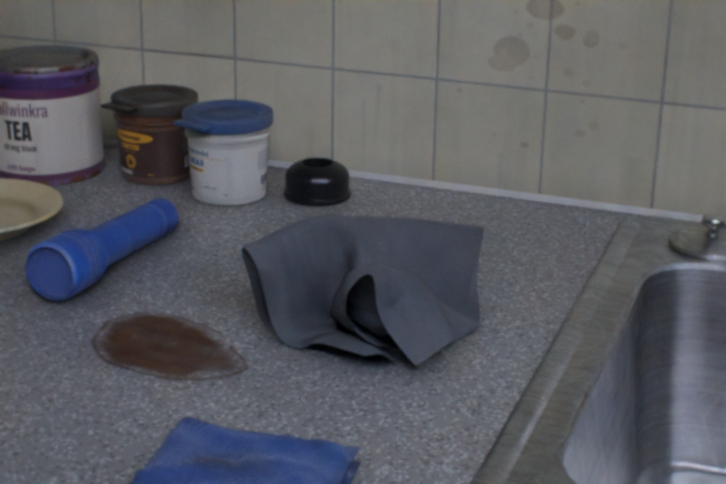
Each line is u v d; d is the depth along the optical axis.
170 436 0.709
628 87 1.088
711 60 1.056
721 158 1.079
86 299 0.921
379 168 1.196
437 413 0.768
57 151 1.156
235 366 0.823
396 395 0.789
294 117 1.210
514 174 1.150
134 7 1.233
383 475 0.700
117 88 1.270
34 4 1.272
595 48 1.087
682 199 1.103
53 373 0.809
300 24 1.177
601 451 0.848
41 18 1.275
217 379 0.805
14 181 1.112
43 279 0.911
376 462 0.713
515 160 1.146
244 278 0.963
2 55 1.191
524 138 1.136
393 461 0.714
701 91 1.067
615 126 1.103
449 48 1.134
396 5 1.138
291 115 1.211
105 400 0.776
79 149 1.168
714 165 1.083
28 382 0.796
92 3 1.248
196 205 1.119
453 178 1.173
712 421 1.029
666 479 1.027
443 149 1.167
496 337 0.871
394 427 0.751
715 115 1.069
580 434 0.771
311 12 1.169
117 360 0.827
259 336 0.867
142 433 0.739
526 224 1.087
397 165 1.188
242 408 0.770
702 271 1.000
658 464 1.039
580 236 1.061
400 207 1.123
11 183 1.111
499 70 1.124
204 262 0.993
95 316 0.893
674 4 1.052
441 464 0.712
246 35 1.200
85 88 1.158
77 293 0.931
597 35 1.083
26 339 0.855
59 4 1.262
